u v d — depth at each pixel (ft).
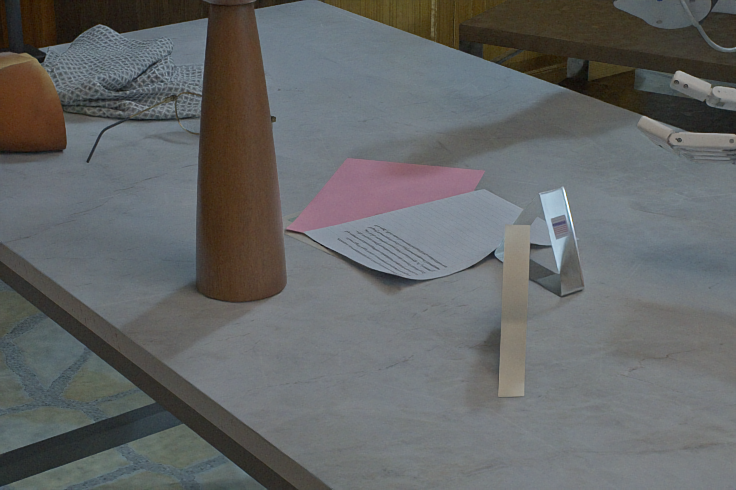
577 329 4.183
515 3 11.607
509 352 3.922
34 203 5.015
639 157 5.408
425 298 4.361
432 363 4.004
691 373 3.955
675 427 3.706
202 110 4.211
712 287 4.428
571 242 4.374
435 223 4.847
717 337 4.140
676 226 4.840
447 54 6.558
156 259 4.608
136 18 11.070
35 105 5.368
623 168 5.308
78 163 5.353
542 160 5.381
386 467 3.540
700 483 3.480
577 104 5.944
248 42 4.118
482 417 3.749
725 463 3.558
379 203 5.005
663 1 5.943
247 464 3.835
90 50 6.249
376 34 6.840
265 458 3.680
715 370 3.970
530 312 4.279
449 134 5.629
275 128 5.689
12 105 5.358
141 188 5.137
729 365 3.995
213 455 8.483
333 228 4.807
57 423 8.799
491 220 4.874
